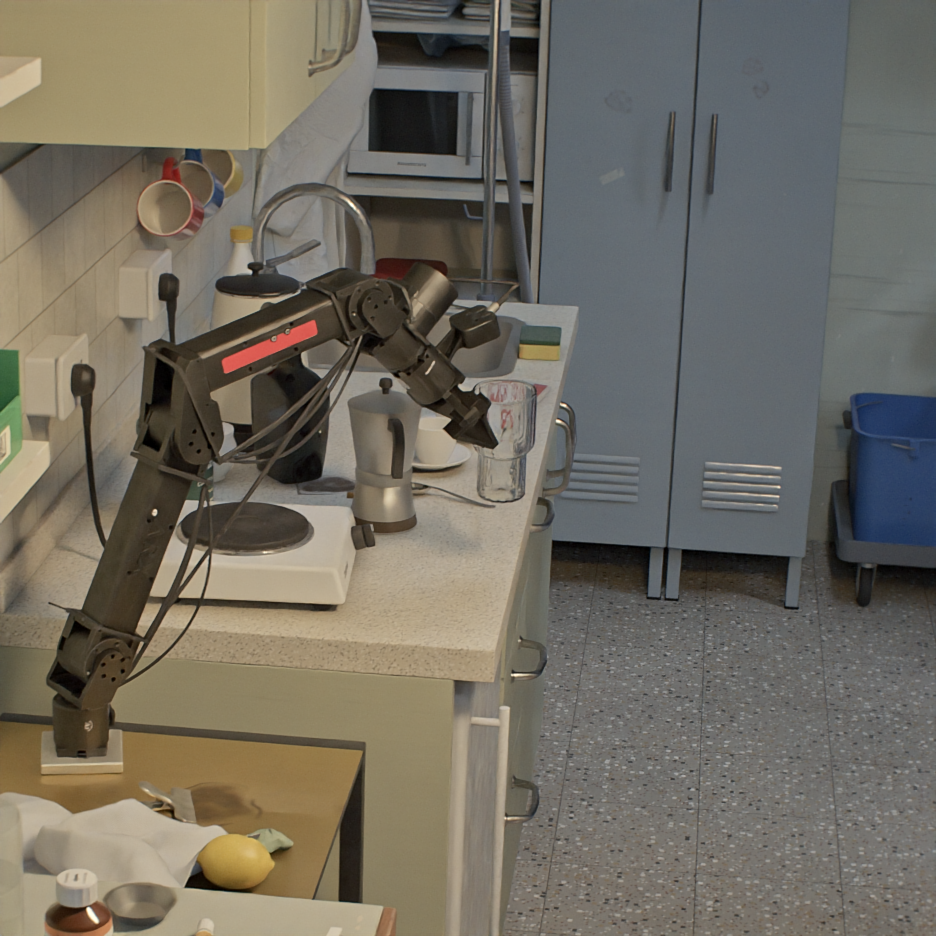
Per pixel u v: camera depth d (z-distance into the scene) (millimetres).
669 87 4784
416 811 2719
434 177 5081
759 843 4152
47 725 2661
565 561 5450
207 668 2690
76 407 2995
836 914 3914
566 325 3941
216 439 2503
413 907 2767
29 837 2332
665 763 4452
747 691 4774
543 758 4464
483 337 2666
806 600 5250
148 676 2705
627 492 5118
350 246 5198
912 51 5156
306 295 2571
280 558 2723
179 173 3291
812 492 5574
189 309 3631
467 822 2810
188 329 3635
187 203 3314
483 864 3136
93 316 3044
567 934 3842
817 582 5356
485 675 2643
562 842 4145
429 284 2626
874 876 4041
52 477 2905
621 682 4806
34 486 2826
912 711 4694
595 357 5021
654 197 4874
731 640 5024
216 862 2285
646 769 4427
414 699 2667
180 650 2686
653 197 4875
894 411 5374
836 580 5371
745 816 4250
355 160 5032
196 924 2046
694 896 3968
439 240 5472
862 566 5155
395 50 5191
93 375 2776
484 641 2654
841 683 4820
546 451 3369
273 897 2094
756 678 4837
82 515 3020
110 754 2564
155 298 3179
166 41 2428
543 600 4093
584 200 4898
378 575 2840
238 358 2507
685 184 4854
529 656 3792
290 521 2806
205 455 2502
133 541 2506
